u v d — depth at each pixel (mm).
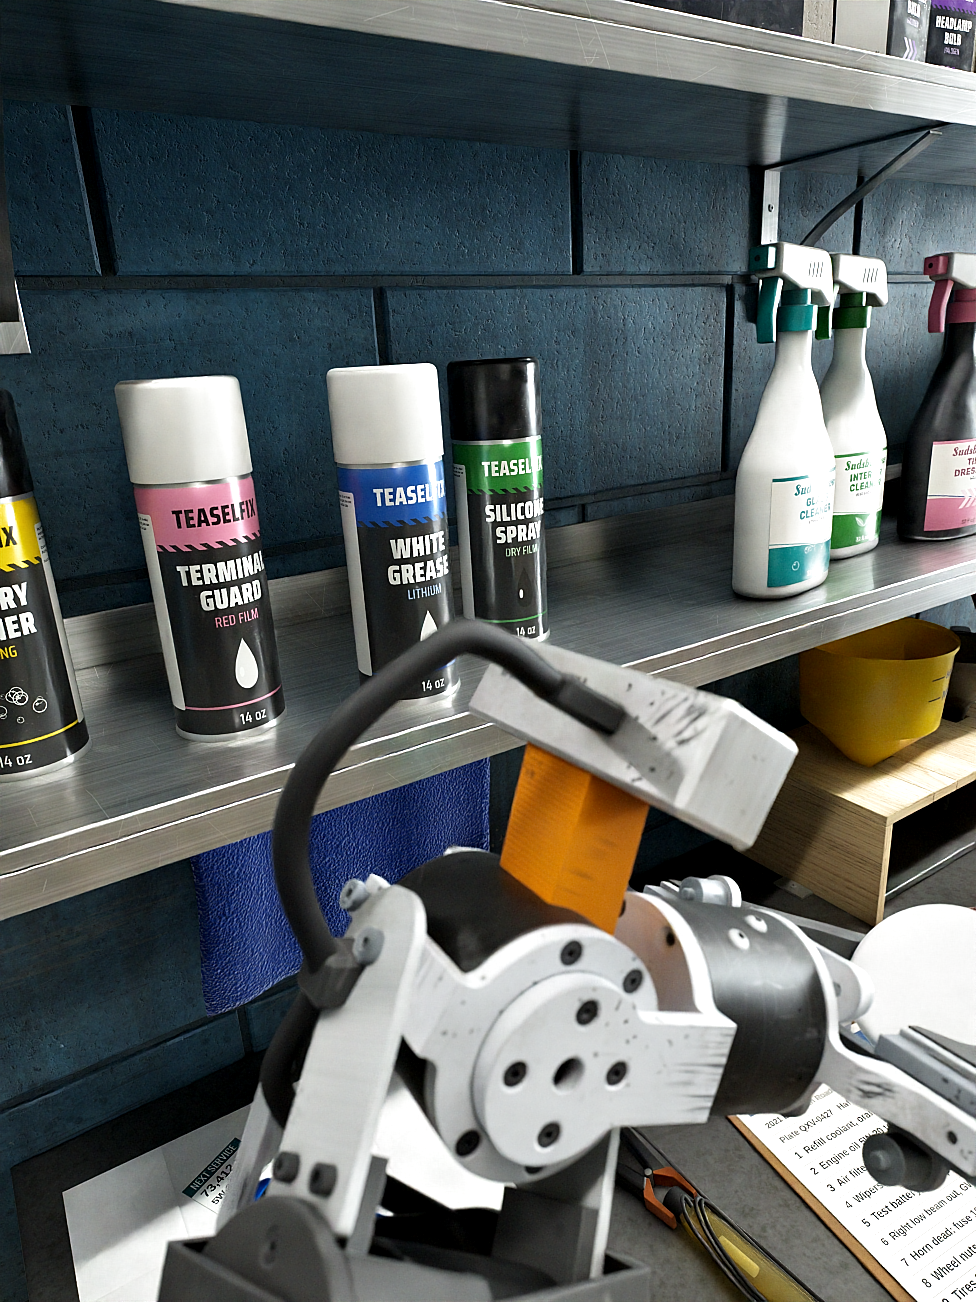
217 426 458
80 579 636
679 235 855
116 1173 697
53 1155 717
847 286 764
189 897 740
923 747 1034
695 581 786
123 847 430
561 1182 209
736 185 879
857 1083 224
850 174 954
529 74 547
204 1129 733
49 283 582
